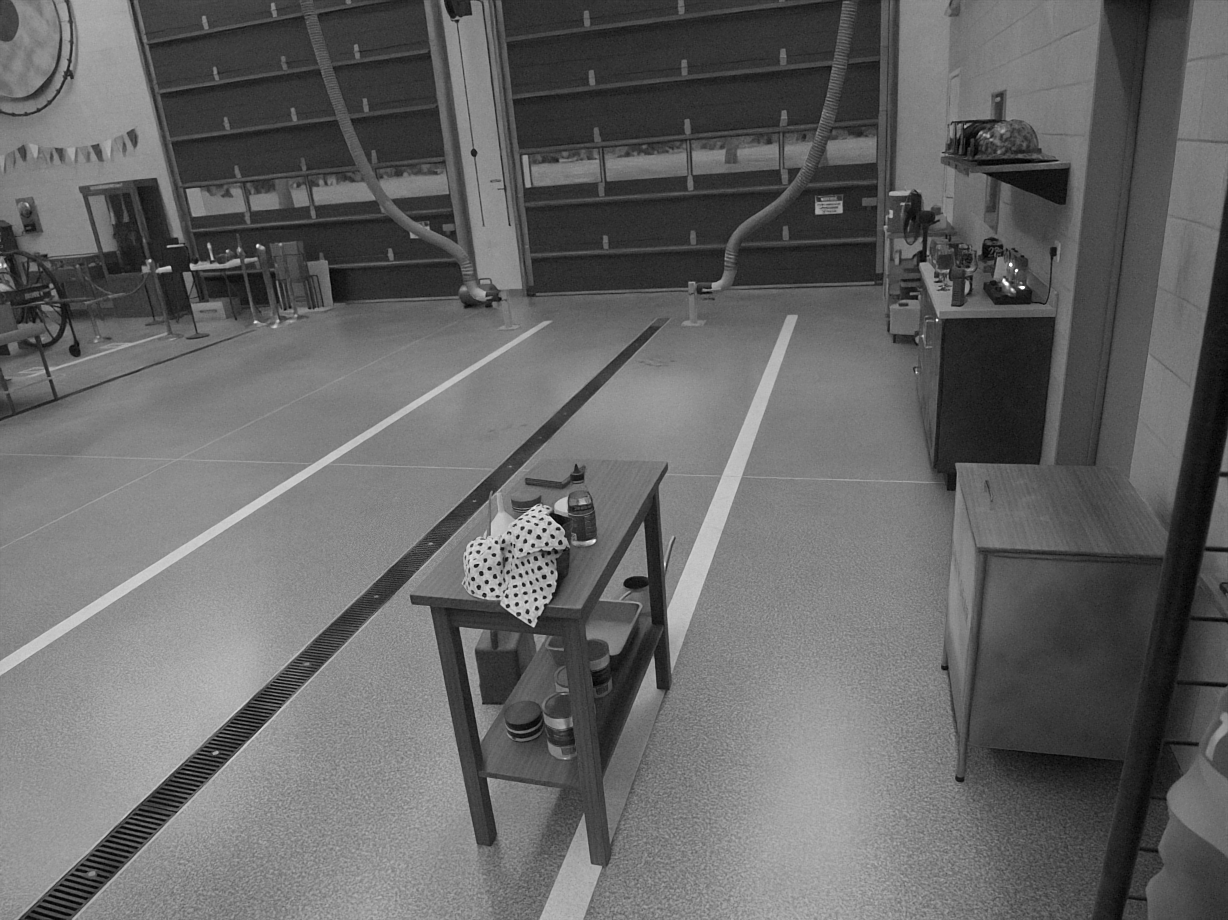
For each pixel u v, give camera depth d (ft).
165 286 37.264
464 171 33.403
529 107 31.528
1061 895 6.160
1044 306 11.927
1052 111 12.142
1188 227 6.970
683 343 24.250
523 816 7.432
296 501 15.097
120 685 9.898
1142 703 2.688
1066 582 6.400
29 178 39.592
